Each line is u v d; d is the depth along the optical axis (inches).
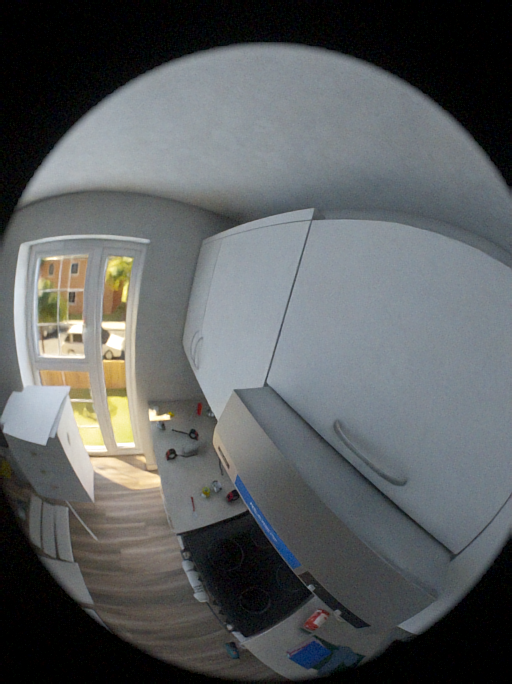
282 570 22.47
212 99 5.13
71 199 13.12
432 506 5.92
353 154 10.53
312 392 14.77
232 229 28.23
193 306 44.50
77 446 32.26
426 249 7.05
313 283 14.69
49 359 29.55
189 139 11.69
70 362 36.69
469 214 6.06
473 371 5.26
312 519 8.41
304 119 7.72
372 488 9.68
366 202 18.59
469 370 5.50
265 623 10.85
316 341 14.54
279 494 10.46
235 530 29.07
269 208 33.41
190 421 53.74
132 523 38.20
